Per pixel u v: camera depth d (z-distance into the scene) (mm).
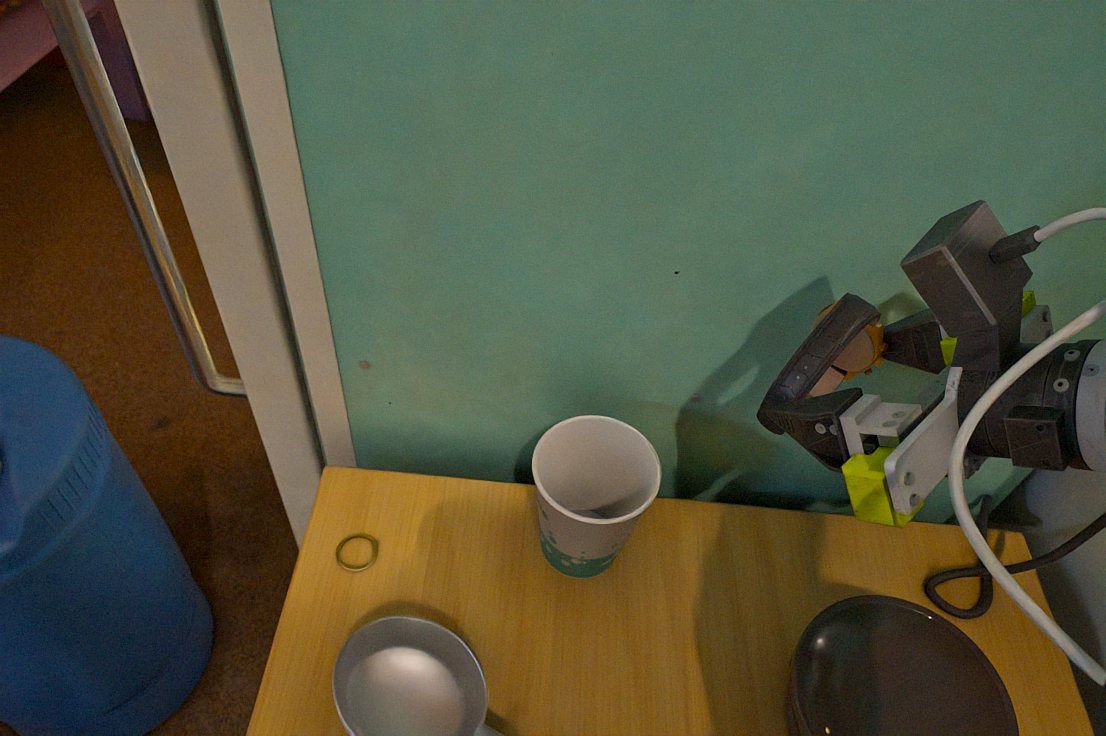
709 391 602
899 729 500
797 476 683
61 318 1905
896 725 501
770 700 568
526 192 471
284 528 1610
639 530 646
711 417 627
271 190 478
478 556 619
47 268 2004
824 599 622
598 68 409
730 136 435
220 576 1534
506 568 615
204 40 412
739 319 542
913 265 339
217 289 550
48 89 2485
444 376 606
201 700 1388
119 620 1099
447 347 580
